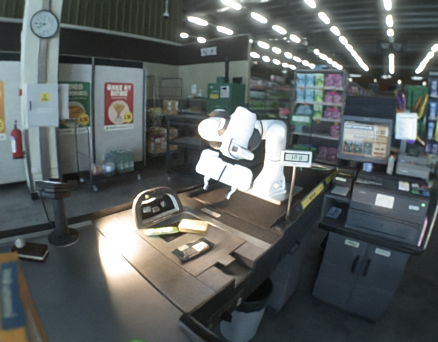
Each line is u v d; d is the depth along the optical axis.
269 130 1.194
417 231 0.885
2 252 0.628
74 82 3.471
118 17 6.858
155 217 0.975
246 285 0.695
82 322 0.443
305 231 1.097
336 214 1.337
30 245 0.650
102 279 0.608
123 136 4.208
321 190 1.264
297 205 1.047
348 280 1.146
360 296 1.080
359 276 1.100
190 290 0.585
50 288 0.531
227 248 0.792
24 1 4.863
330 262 1.239
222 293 0.592
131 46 7.230
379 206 1.053
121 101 4.106
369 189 1.097
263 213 1.055
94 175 3.401
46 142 2.749
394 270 0.956
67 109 2.967
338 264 1.201
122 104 4.126
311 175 1.585
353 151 1.390
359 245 1.117
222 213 1.062
